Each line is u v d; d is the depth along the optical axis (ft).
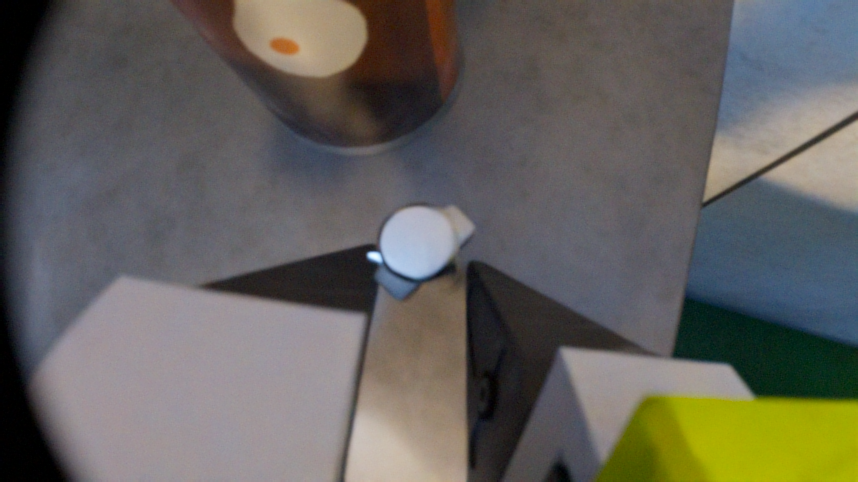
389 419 0.379
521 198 0.431
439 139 0.440
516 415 0.182
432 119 0.431
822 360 3.168
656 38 0.483
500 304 0.259
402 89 0.351
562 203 0.433
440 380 0.389
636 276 0.421
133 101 0.430
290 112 0.353
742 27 0.749
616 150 0.449
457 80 0.437
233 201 0.413
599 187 0.439
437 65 0.366
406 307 0.401
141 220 0.403
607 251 0.425
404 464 0.371
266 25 0.239
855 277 1.763
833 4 0.636
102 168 0.412
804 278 1.984
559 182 0.437
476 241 0.419
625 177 0.443
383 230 0.224
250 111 0.435
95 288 0.385
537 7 0.482
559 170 0.440
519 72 0.462
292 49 0.264
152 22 0.453
